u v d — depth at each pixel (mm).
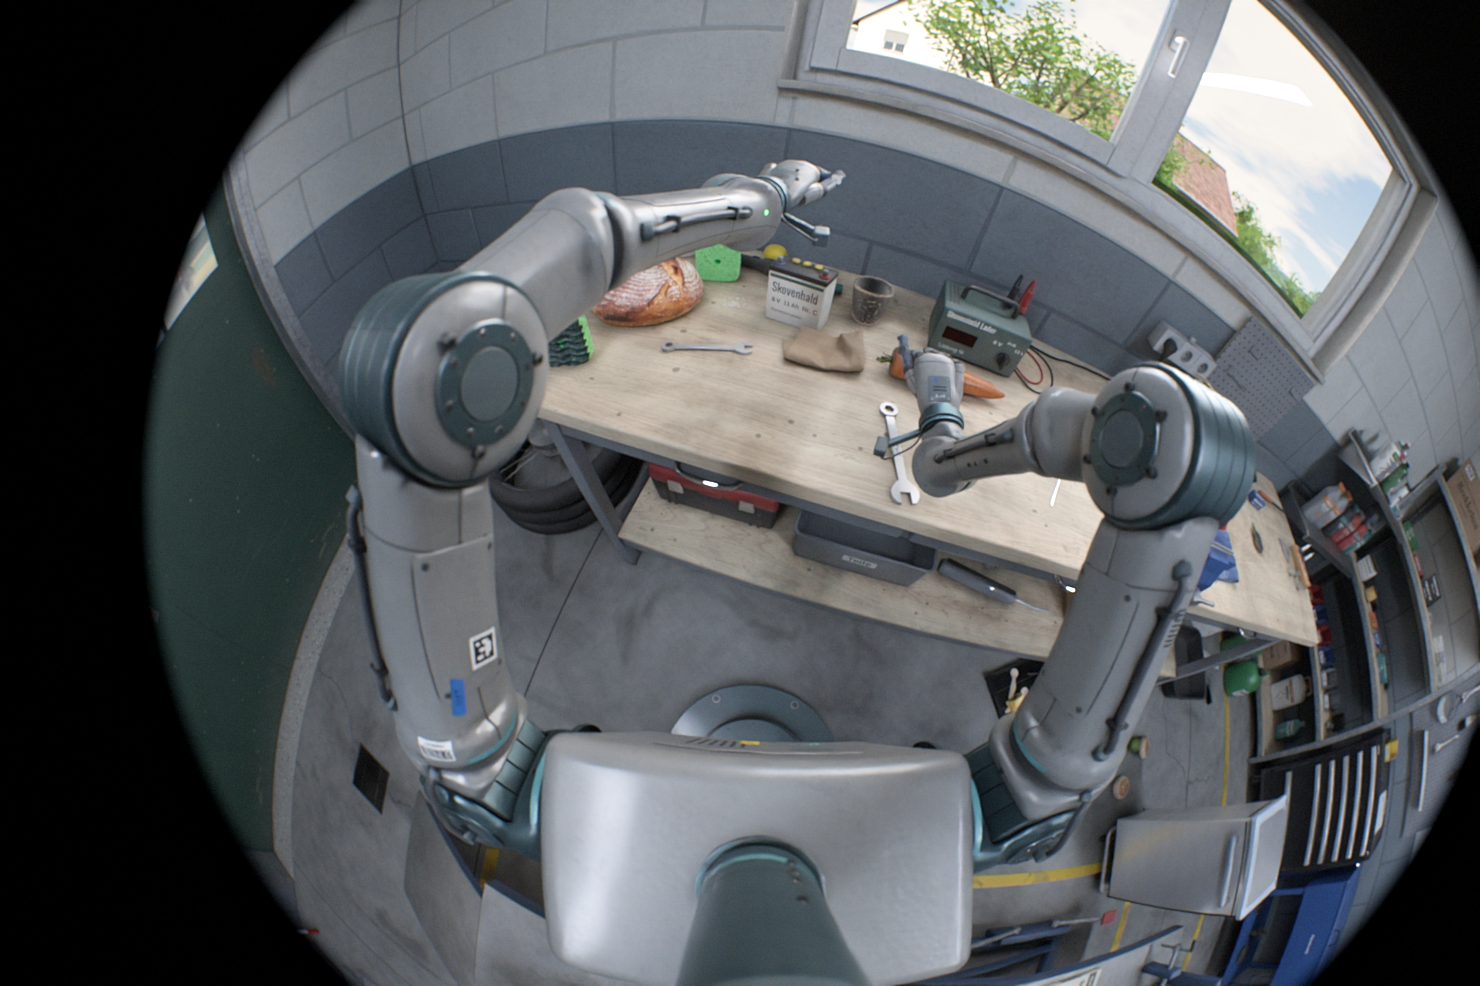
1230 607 612
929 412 533
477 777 139
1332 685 860
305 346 527
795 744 320
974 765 262
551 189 825
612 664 1149
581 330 570
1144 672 164
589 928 107
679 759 182
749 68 548
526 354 137
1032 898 872
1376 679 531
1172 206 593
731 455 583
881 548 1287
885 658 1339
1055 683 215
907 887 154
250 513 416
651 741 228
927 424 542
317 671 670
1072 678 202
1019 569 740
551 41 410
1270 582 692
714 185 314
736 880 112
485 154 682
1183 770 1175
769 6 410
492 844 146
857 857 163
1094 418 202
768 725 1032
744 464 579
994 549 598
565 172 779
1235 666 1426
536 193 832
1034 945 742
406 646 114
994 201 717
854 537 1291
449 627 133
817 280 676
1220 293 645
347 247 548
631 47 479
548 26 365
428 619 121
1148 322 810
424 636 119
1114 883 803
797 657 1290
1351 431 635
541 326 146
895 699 1264
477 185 777
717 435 598
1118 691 176
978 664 1376
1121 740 180
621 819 152
